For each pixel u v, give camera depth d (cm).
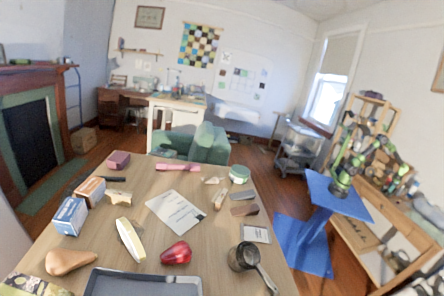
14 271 17.9
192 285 32.8
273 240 50.6
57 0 89.5
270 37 266.7
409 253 88.1
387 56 131.7
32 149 108.3
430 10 76.4
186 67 279.6
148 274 30.3
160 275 30.9
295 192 211.9
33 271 21.9
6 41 61.8
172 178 71.3
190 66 279.6
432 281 62.8
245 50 275.1
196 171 80.0
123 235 36.8
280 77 301.5
